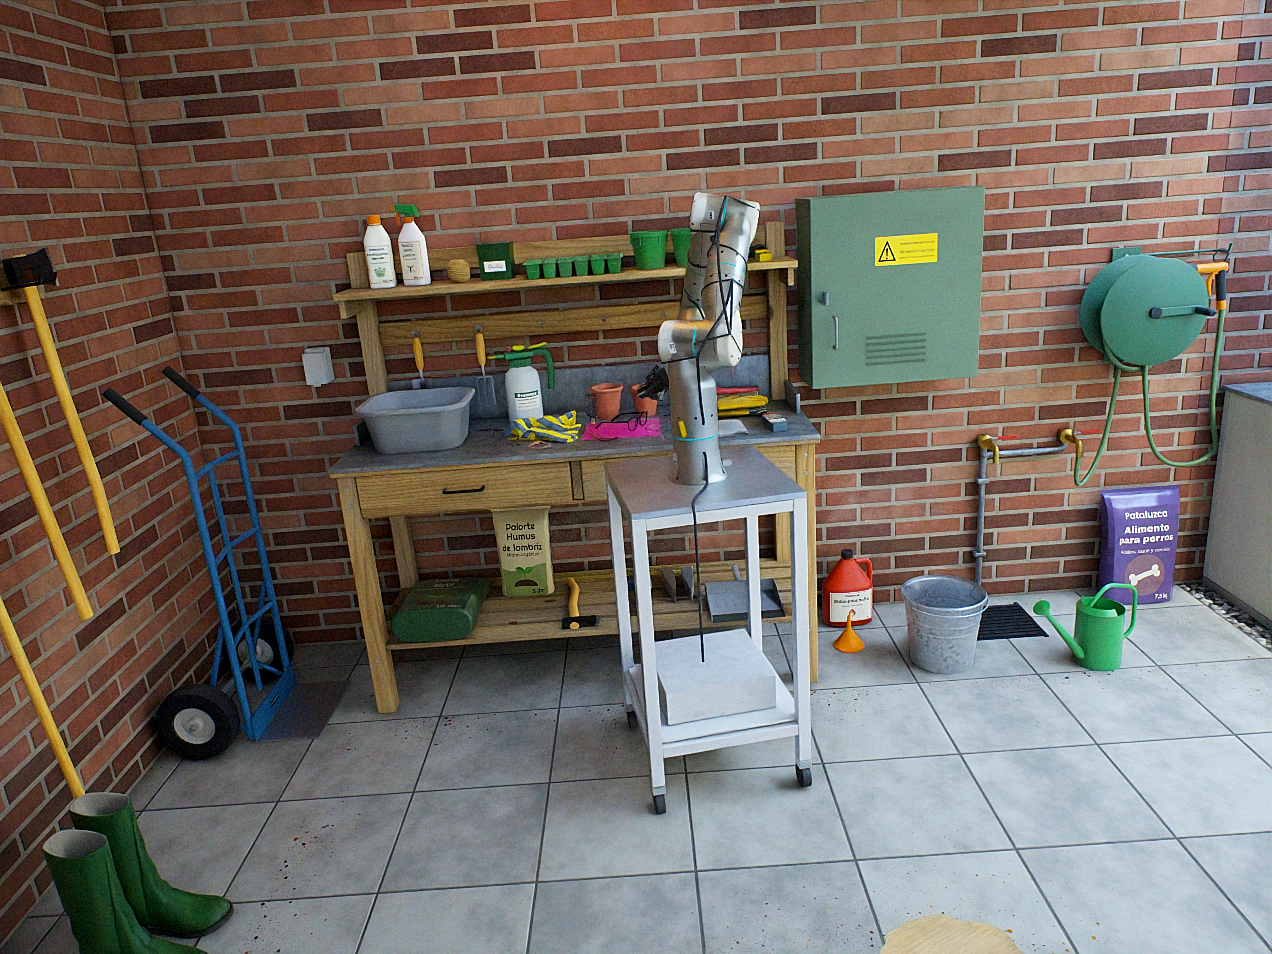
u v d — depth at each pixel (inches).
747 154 121.51
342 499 112.64
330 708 123.43
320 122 119.59
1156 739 104.38
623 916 84.67
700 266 102.06
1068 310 128.25
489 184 122.31
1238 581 131.87
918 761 103.60
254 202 122.59
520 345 123.35
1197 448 134.64
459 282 119.55
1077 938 78.60
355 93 118.63
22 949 86.12
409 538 134.81
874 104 119.86
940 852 89.61
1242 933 77.86
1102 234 125.21
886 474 135.09
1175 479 135.93
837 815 95.87
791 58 118.09
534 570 129.54
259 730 118.14
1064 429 132.65
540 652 134.78
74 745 99.24
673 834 94.88
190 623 125.48
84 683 101.48
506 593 130.78
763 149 121.35
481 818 99.56
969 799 96.78
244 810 103.90
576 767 107.15
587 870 90.75
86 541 103.94
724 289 91.83
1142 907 81.31
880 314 117.91
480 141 120.68
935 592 127.08
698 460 94.29
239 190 122.00
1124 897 82.54
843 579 133.71
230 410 130.89
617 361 129.66
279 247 124.29
